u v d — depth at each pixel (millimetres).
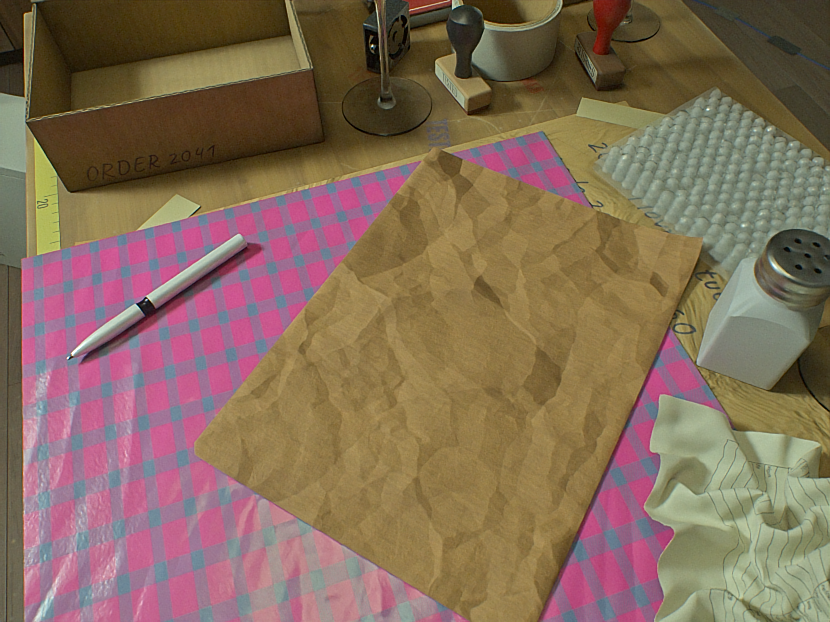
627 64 597
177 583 358
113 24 575
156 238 492
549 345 435
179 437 405
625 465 390
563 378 421
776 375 400
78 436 407
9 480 1298
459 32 518
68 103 569
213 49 615
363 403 414
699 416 392
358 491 383
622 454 394
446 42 620
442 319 447
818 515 338
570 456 392
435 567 359
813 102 1861
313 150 544
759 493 353
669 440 388
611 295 455
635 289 458
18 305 1528
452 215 498
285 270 474
